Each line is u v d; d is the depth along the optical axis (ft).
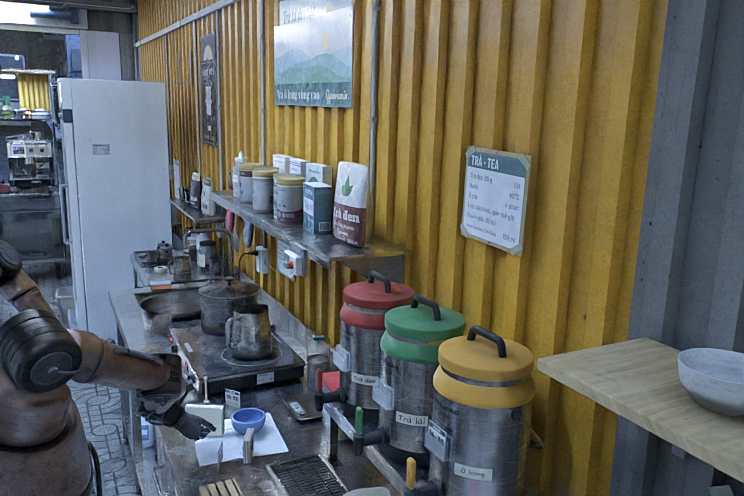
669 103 3.449
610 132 3.817
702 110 3.345
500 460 3.931
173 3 15.034
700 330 3.466
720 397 2.669
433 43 5.428
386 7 6.097
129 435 10.517
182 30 14.392
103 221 13.314
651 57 3.612
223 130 11.996
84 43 20.861
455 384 3.937
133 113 13.152
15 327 3.567
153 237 13.840
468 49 5.024
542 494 4.379
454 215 5.339
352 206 5.924
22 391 3.560
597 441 4.153
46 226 20.670
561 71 4.233
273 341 8.067
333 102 7.311
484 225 4.941
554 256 4.317
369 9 6.405
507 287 4.788
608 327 3.983
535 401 4.603
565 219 4.203
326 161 7.760
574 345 4.314
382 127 6.346
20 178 20.592
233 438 6.176
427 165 5.656
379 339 5.144
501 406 3.841
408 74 5.829
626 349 3.475
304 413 6.583
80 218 13.117
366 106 6.621
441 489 4.084
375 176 6.707
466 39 5.012
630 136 3.730
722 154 3.280
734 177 3.157
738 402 2.647
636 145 3.745
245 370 7.180
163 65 17.024
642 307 3.793
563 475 4.507
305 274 6.133
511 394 3.868
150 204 13.671
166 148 13.587
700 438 2.552
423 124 5.799
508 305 4.793
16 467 3.611
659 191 3.545
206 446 6.033
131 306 10.003
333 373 6.404
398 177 6.281
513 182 4.598
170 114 16.582
